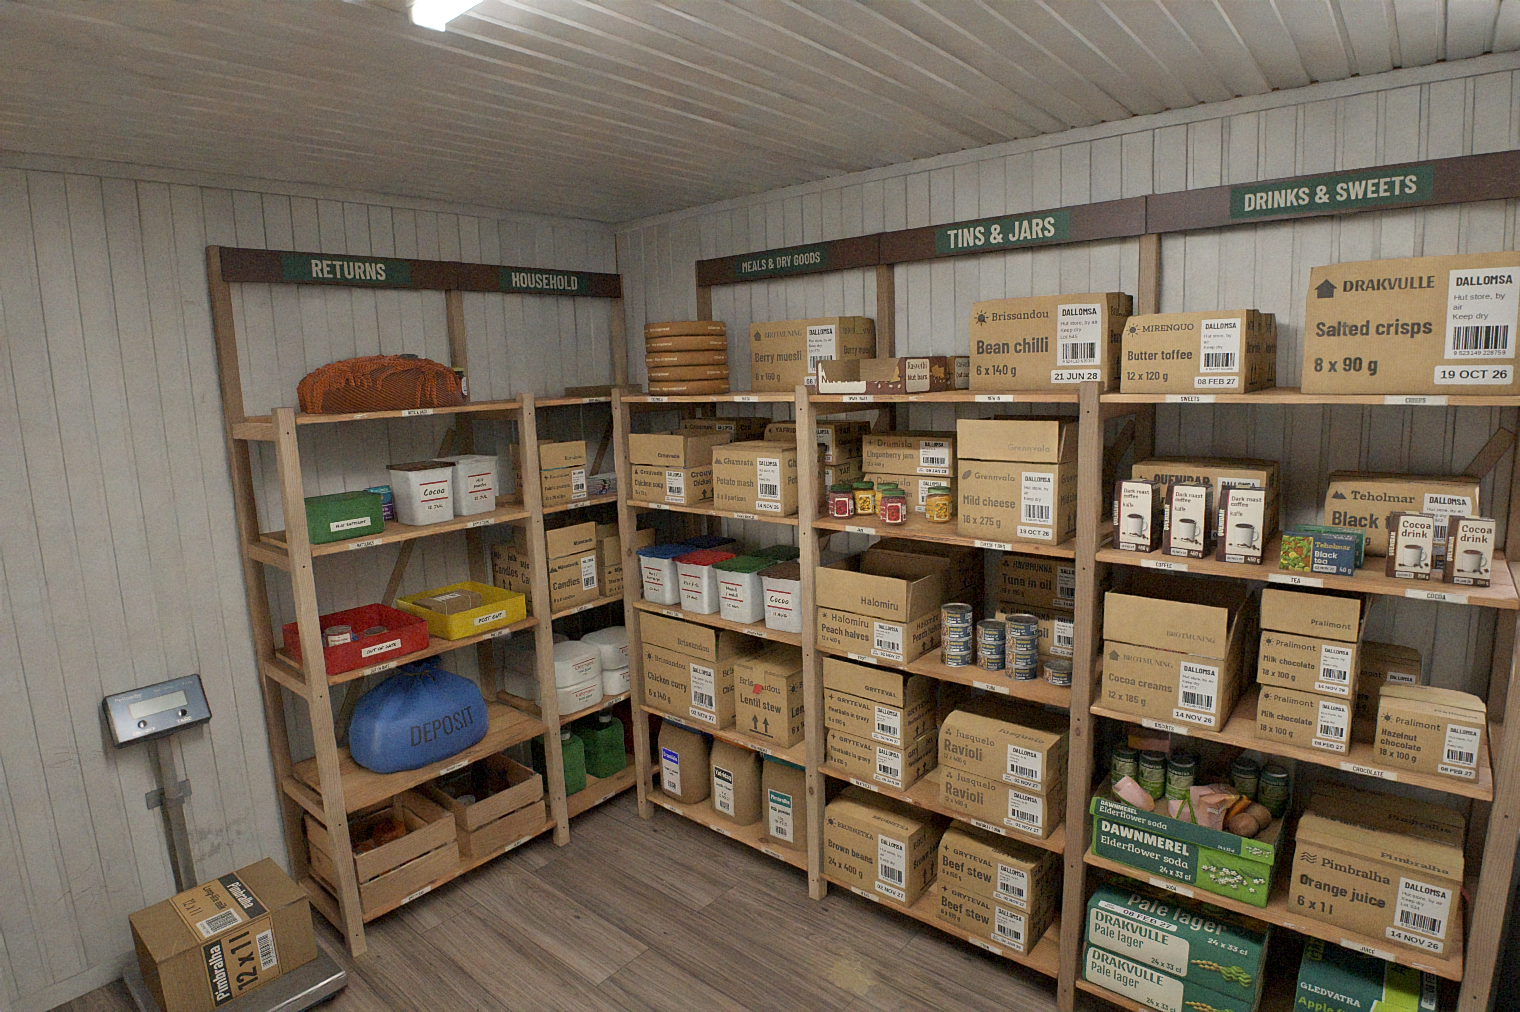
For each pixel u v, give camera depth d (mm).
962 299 2574
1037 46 1671
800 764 2604
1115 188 2234
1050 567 2276
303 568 2234
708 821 2940
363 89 1779
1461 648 1871
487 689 3172
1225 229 2082
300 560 2226
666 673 2980
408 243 2857
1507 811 1457
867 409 2643
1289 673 1700
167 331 2318
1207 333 1713
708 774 3084
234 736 2532
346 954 2425
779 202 2973
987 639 2217
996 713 2288
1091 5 1468
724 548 3128
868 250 2688
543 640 2872
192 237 2346
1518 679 1425
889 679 2352
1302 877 1740
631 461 2936
